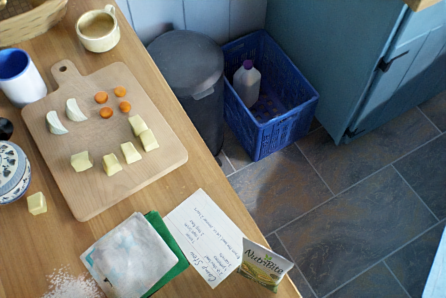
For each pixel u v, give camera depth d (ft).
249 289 2.389
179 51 4.732
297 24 5.418
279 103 6.581
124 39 3.272
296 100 6.090
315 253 5.509
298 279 5.351
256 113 6.491
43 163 2.761
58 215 2.593
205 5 5.313
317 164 6.124
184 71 4.614
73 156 2.617
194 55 4.710
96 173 2.656
